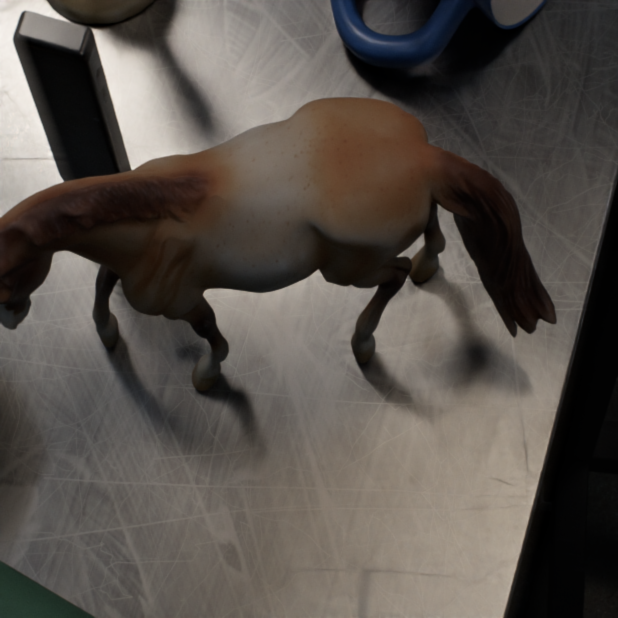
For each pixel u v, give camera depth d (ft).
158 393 2.096
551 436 2.039
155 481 2.056
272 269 1.766
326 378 2.086
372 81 2.230
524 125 2.190
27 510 2.054
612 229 3.199
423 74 2.228
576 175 2.159
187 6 2.294
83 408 2.096
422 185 1.761
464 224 1.831
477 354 2.083
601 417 4.085
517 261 1.908
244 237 1.754
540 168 2.167
